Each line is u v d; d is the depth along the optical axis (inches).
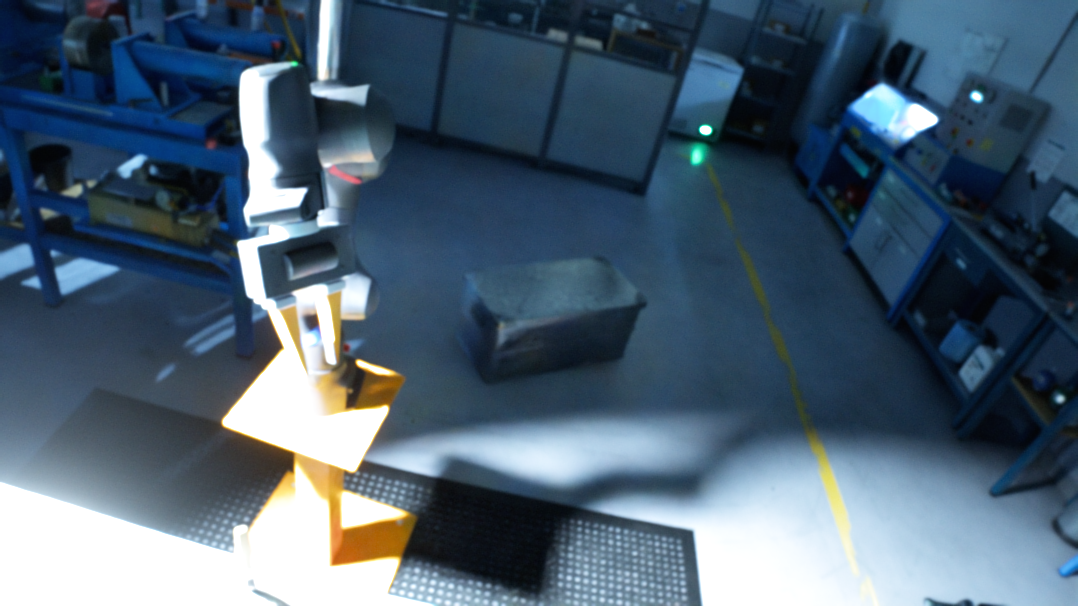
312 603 36.85
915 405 132.70
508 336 104.19
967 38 179.23
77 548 35.45
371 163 45.24
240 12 172.32
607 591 80.57
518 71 176.75
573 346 114.34
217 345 101.83
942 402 136.17
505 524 86.10
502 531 85.02
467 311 112.36
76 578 33.97
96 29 76.79
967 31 179.71
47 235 92.06
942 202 148.25
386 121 30.53
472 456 95.38
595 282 118.16
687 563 86.85
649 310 140.34
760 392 124.36
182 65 78.32
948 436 125.73
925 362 149.54
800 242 193.15
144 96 79.03
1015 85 155.40
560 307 108.82
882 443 119.06
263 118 26.19
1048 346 129.89
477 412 103.27
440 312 123.11
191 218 82.03
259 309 111.75
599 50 172.05
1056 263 130.92
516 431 101.69
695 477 101.55
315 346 53.65
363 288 51.39
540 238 156.54
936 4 199.25
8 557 33.68
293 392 58.33
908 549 97.09
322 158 30.79
